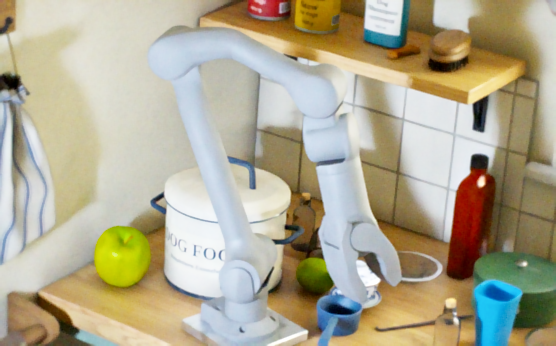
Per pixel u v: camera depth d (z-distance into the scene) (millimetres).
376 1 2694
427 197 2890
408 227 2932
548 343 2548
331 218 2385
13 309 2565
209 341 2490
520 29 2697
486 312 2501
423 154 2868
